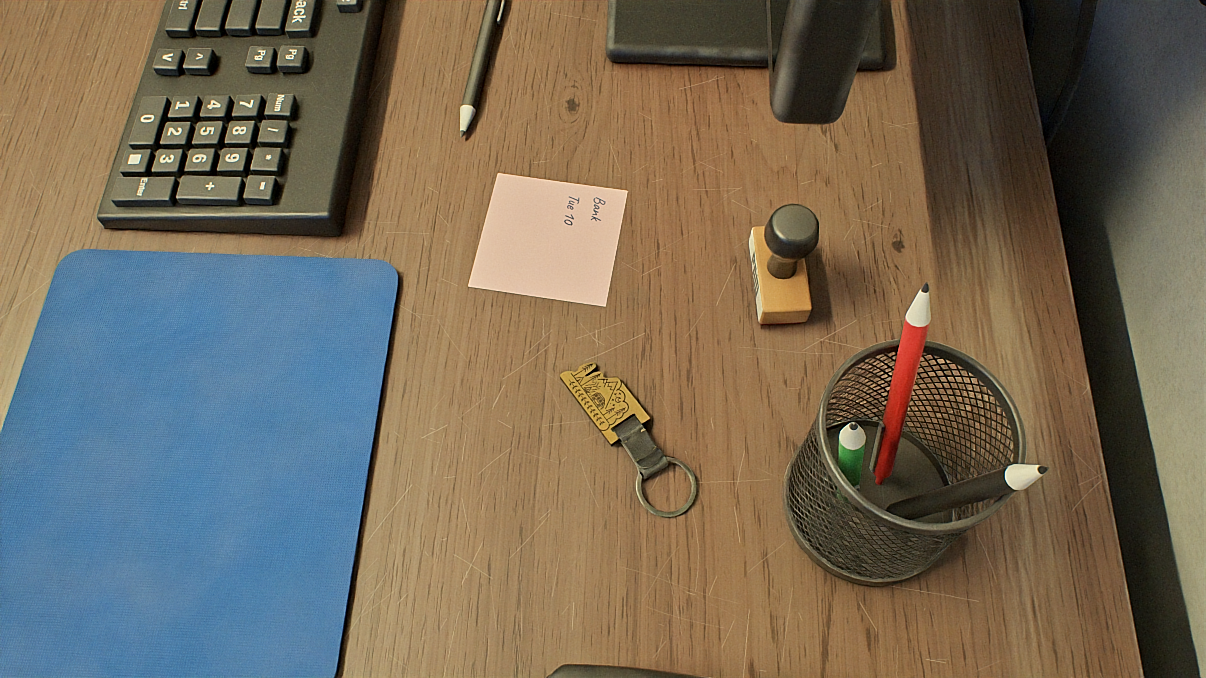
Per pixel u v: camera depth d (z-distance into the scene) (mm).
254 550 471
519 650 453
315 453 493
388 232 554
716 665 449
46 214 563
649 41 595
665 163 572
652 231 552
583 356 518
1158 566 567
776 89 410
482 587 466
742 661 450
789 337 522
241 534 475
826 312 528
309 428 498
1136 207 607
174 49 589
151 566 469
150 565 469
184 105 568
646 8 607
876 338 521
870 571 445
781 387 509
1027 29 624
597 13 624
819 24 369
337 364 514
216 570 467
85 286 537
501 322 528
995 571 466
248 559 469
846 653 450
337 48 587
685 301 532
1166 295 569
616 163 573
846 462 386
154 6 632
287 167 551
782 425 500
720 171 569
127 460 492
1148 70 599
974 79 596
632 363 516
